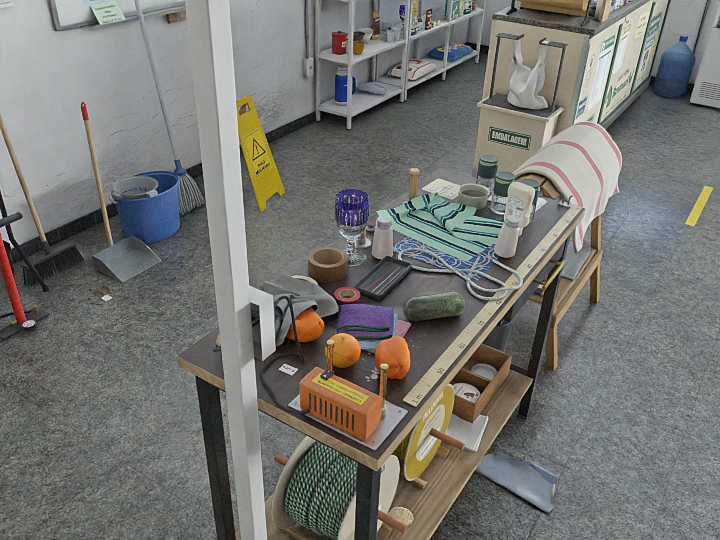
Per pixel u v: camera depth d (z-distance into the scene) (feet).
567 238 6.794
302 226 12.019
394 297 5.326
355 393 4.039
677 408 8.419
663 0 16.793
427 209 6.544
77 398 8.234
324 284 5.449
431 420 6.284
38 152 10.485
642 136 16.282
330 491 5.461
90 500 6.995
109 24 10.525
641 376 8.906
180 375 8.639
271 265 10.903
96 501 6.987
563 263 6.385
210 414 4.906
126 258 10.932
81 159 11.188
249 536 4.606
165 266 10.779
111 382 8.490
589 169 8.396
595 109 14.389
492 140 13.185
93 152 9.933
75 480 7.203
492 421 7.221
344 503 5.379
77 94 10.735
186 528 6.751
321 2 15.221
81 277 10.441
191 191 12.202
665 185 13.963
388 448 4.017
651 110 17.910
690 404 8.487
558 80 12.281
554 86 12.830
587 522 6.961
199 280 10.475
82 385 8.428
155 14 11.196
